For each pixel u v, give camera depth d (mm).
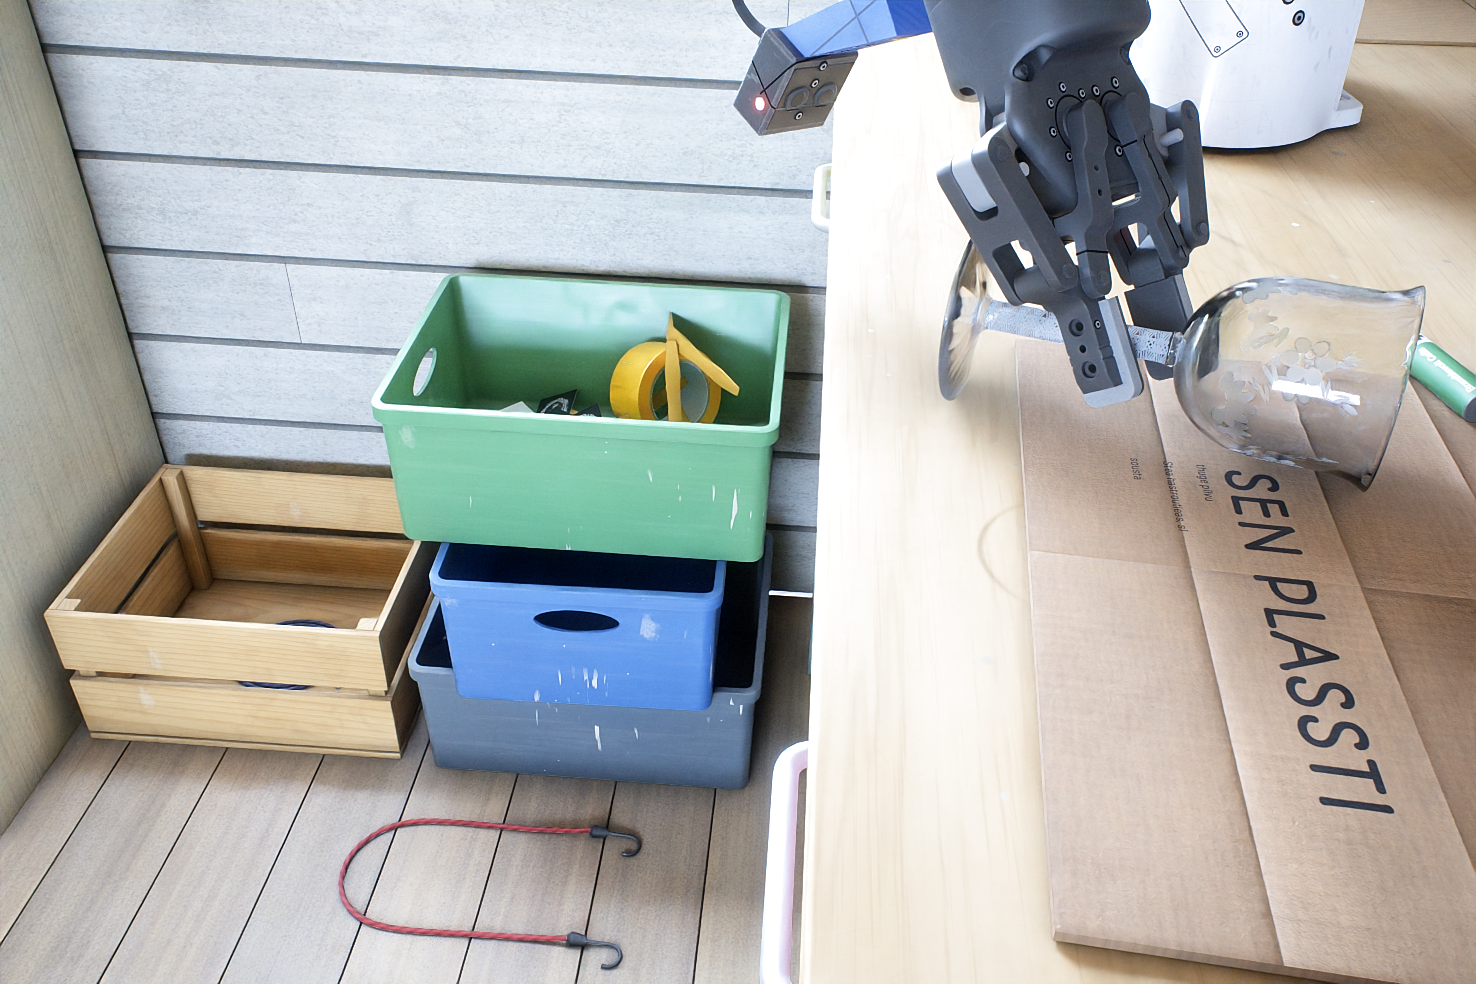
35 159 1408
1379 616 400
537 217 1485
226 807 1464
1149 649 385
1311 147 748
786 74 547
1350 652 386
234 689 1482
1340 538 432
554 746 1476
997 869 322
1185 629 392
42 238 1428
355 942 1324
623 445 1230
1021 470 469
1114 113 467
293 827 1443
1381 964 299
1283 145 750
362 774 1508
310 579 1761
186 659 1455
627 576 1544
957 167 436
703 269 1507
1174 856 322
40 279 1429
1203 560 421
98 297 1545
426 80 1401
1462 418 497
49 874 1387
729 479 1244
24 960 1302
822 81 564
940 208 665
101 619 1428
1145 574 414
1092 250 451
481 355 1511
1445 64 882
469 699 1440
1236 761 349
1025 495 449
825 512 445
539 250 1510
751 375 1498
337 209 1500
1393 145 752
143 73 1423
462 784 1498
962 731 361
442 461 1259
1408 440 483
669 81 1385
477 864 1406
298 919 1345
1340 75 747
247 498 1685
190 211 1517
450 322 1453
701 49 1358
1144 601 403
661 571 1553
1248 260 620
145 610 1635
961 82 464
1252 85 720
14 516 1408
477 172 1459
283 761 1522
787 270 1499
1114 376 457
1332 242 639
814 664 384
